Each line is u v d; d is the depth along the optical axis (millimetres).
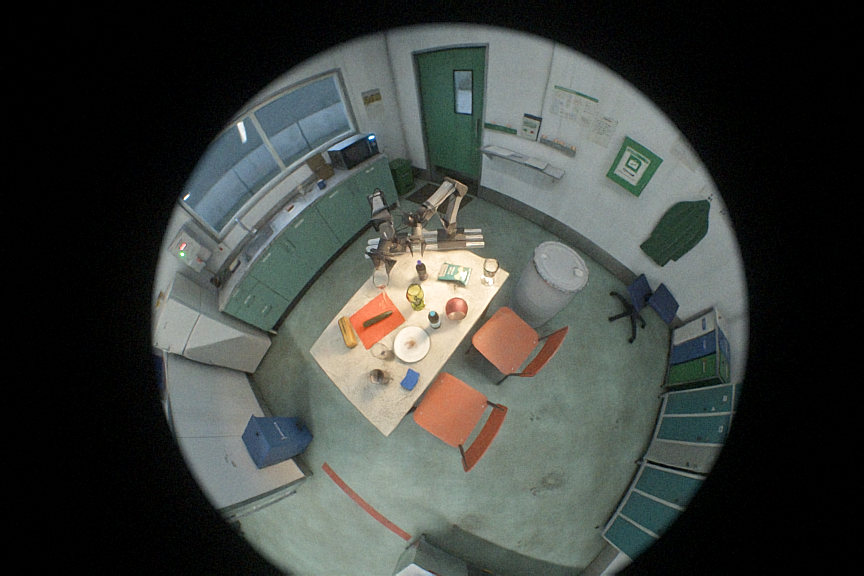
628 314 1632
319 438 1447
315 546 915
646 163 711
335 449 1415
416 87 1256
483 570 826
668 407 1137
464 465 777
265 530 855
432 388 1204
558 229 2122
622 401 1437
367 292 1138
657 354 1564
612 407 1431
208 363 965
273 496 748
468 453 855
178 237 481
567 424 1430
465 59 794
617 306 1822
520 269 2026
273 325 1748
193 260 721
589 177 1307
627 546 477
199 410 638
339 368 971
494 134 1518
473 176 2292
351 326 1060
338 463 1363
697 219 645
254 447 851
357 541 1024
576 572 691
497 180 2082
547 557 878
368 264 2141
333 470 1332
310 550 872
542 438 1408
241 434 928
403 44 675
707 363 840
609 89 460
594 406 1460
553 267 1148
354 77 894
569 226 1972
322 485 1258
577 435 1380
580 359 1639
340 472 1329
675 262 1154
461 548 1026
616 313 1791
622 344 1655
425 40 612
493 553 979
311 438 1411
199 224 687
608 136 832
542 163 1451
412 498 1255
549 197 1836
